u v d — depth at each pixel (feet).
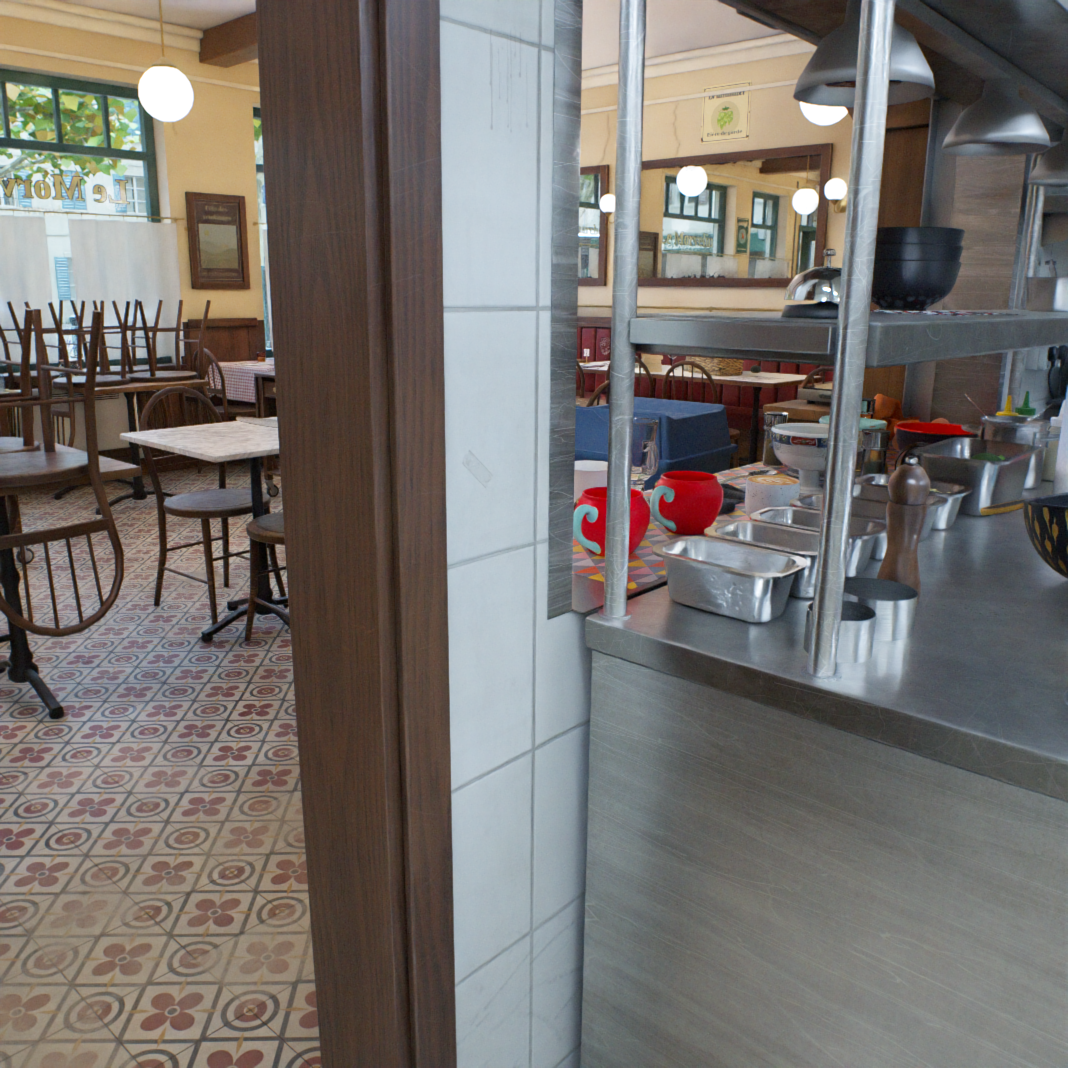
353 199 2.564
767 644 3.246
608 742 3.573
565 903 3.906
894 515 3.565
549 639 3.500
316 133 2.620
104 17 18.721
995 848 2.631
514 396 3.123
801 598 3.740
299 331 2.847
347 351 2.706
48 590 13.101
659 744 3.404
